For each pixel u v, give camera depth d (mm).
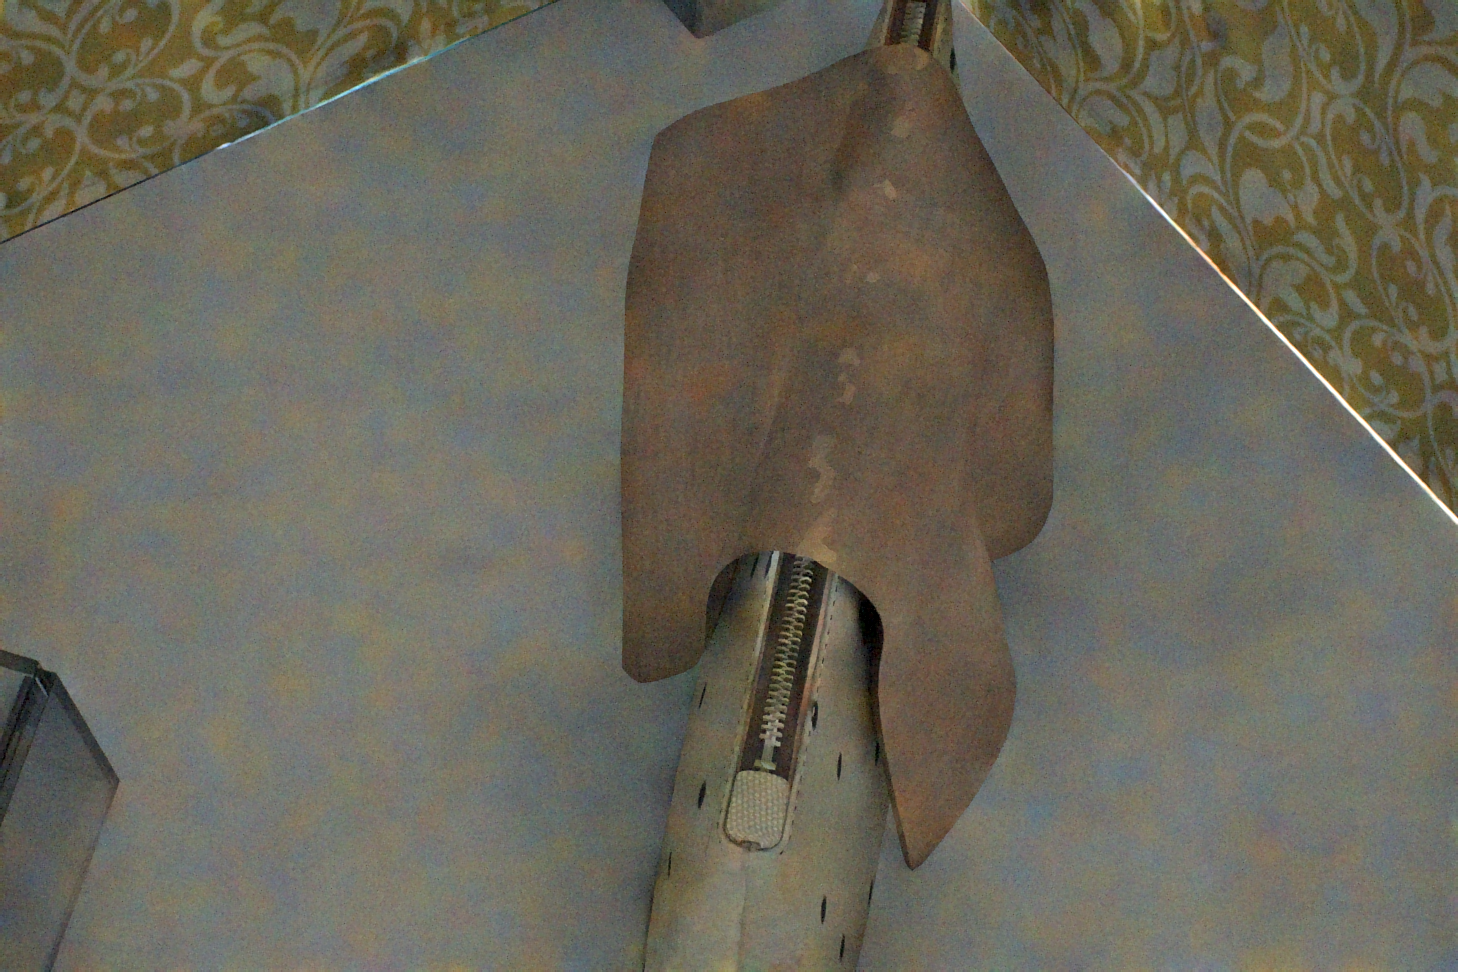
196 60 938
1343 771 860
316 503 895
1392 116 855
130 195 957
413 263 947
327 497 897
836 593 692
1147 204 973
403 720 856
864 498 697
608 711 860
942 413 721
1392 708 872
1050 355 810
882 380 715
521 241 954
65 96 918
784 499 698
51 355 921
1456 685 877
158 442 905
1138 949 826
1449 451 899
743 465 761
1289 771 859
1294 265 924
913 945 824
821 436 705
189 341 926
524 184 967
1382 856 845
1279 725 867
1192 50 921
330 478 901
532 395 921
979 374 744
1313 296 923
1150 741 862
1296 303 932
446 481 902
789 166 786
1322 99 878
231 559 883
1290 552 901
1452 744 866
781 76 997
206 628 870
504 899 826
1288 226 918
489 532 892
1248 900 836
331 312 935
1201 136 936
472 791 844
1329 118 879
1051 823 846
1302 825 849
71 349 923
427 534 891
